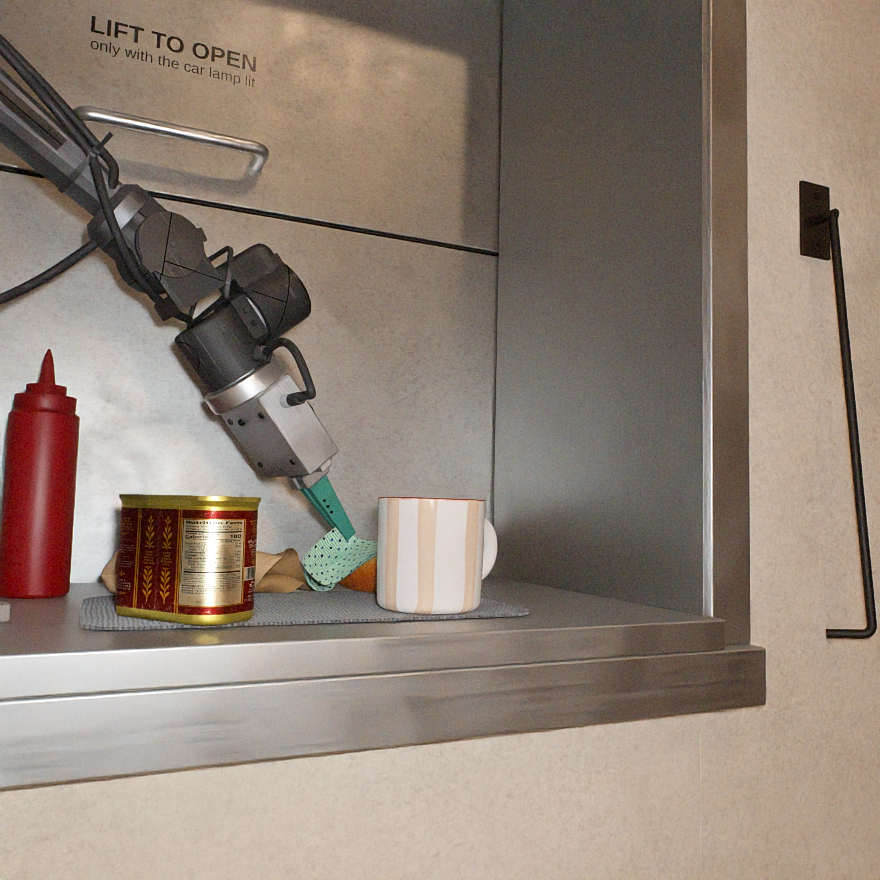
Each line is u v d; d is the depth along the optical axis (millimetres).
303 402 623
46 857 449
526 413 918
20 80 790
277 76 901
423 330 957
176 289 613
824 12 766
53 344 788
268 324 656
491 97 1017
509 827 572
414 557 589
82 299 801
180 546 520
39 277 594
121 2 835
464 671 532
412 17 977
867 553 684
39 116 565
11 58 534
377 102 950
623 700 584
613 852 607
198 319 662
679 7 714
